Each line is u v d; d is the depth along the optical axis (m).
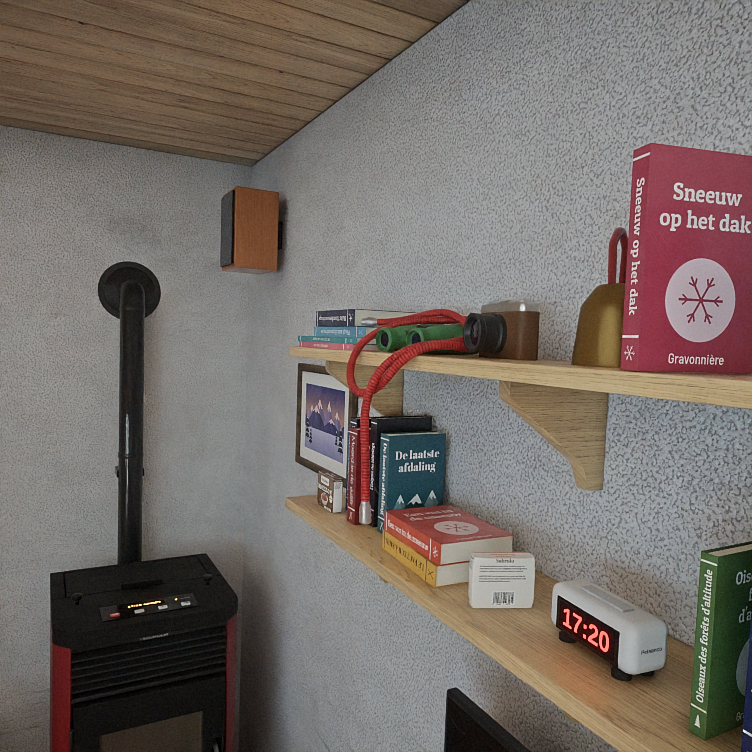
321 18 1.257
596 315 0.712
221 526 2.430
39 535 2.135
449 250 1.230
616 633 0.682
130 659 1.708
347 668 1.635
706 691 0.582
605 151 0.891
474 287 1.159
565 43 0.959
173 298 2.285
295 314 1.973
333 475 1.325
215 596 1.885
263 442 2.254
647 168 0.581
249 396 2.406
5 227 2.024
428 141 1.298
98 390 2.189
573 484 0.943
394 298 1.421
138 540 2.186
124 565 2.111
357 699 1.583
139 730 1.952
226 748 1.860
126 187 2.184
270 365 2.187
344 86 1.597
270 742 2.180
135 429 2.148
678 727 0.603
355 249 1.598
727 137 0.732
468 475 1.174
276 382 2.131
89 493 2.199
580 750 0.930
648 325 0.590
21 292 2.058
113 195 2.167
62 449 2.149
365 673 1.544
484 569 0.851
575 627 0.743
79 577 1.992
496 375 0.759
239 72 1.530
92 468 2.198
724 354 0.614
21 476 2.097
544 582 0.959
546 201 0.994
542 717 1.000
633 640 0.666
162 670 1.760
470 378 1.169
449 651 1.228
